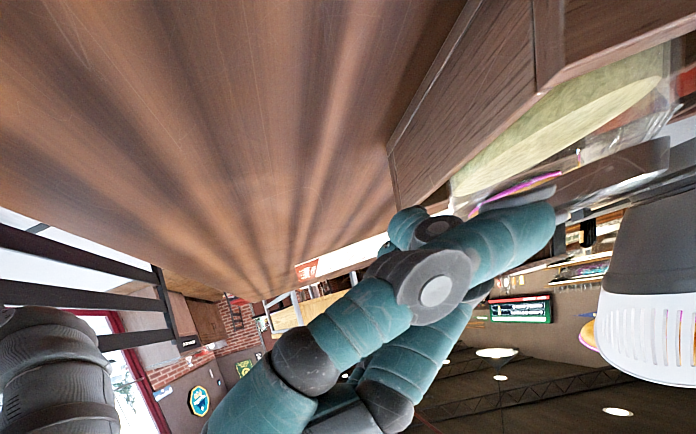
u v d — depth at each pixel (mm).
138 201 118
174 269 231
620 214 1993
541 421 2274
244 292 497
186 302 2775
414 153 114
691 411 1899
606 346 220
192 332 2637
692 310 158
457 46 80
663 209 165
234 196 139
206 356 3866
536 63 61
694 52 71
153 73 67
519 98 67
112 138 82
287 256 312
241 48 68
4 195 92
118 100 71
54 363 142
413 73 93
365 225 280
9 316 164
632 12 53
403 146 120
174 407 2615
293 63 76
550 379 2523
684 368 169
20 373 134
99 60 61
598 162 71
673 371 176
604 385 2468
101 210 117
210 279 309
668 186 162
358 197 194
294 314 1027
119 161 92
